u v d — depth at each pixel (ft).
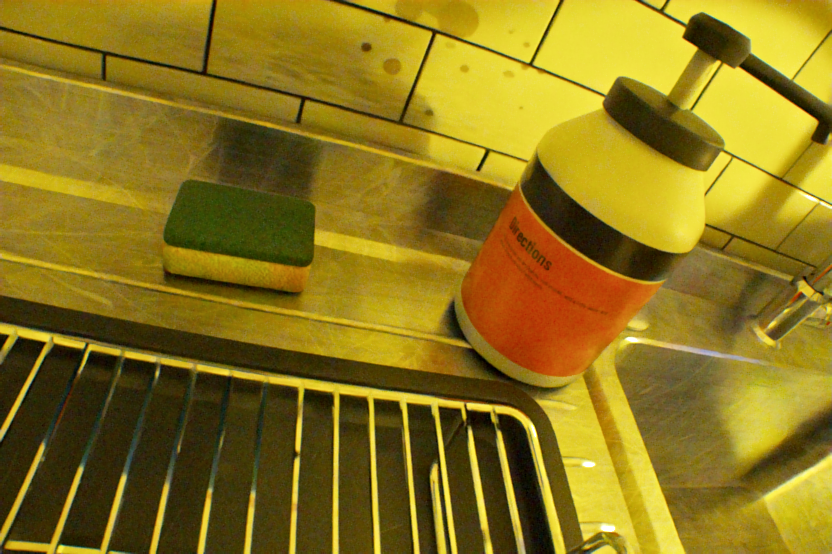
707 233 1.573
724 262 1.602
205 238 0.958
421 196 1.329
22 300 0.715
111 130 1.101
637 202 0.814
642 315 1.445
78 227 0.996
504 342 1.066
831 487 2.021
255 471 0.583
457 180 1.302
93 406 0.726
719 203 1.485
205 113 1.105
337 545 0.551
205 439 0.764
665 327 1.491
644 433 1.781
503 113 1.233
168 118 1.101
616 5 1.048
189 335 0.795
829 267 1.478
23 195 0.998
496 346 1.083
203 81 1.100
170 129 1.122
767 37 1.106
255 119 1.140
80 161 1.114
